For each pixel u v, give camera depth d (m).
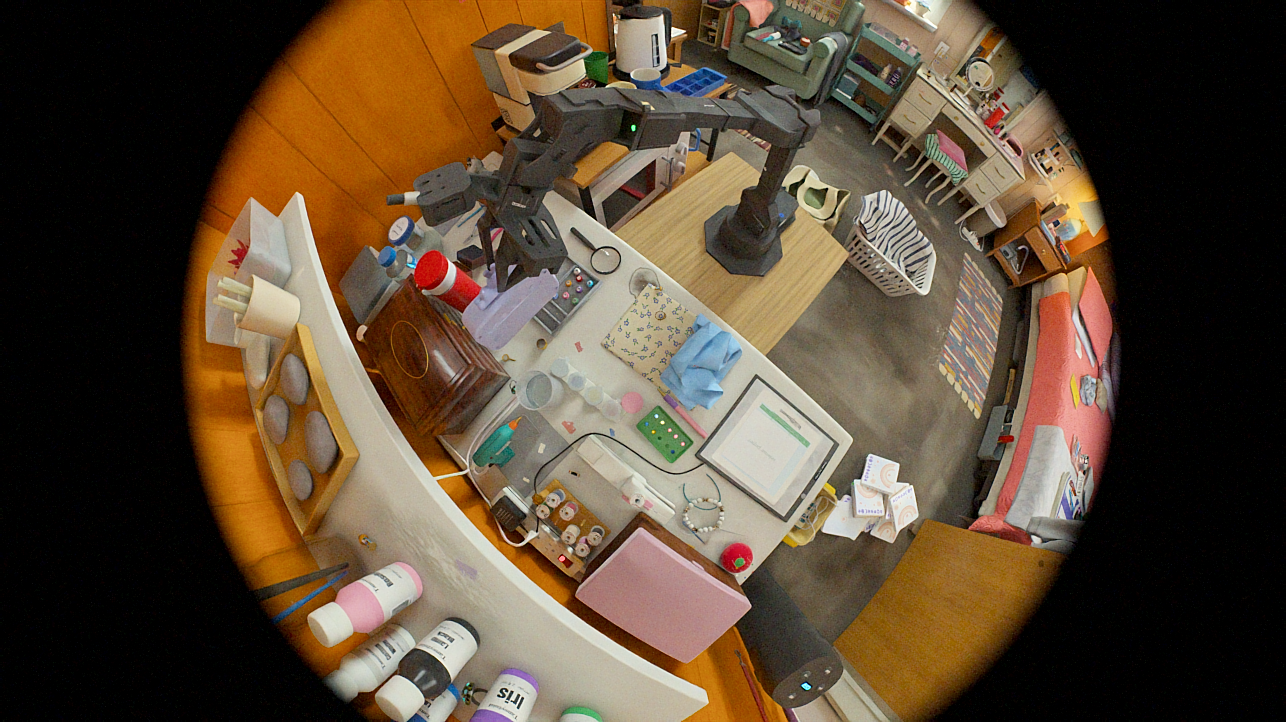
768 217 0.601
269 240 0.223
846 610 1.075
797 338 1.396
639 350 0.622
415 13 0.286
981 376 1.350
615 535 0.543
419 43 0.350
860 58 1.385
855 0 0.993
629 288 0.650
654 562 0.421
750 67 1.687
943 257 1.537
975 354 1.383
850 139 1.739
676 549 0.466
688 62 1.898
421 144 0.558
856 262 1.440
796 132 0.328
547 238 0.280
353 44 0.240
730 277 0.748
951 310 1.450
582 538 0.526
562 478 0.566
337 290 0.589
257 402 0.169
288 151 0.272
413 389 0.442
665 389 0.605
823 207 1.368
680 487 0.566
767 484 0.558
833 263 0.765
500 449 0.479
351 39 0.229
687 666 0.441
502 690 0.119
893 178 1.672
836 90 1.639
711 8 1.716
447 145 0.625
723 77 0.717
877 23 1.098
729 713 0.326
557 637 0.158
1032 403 0.959
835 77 1.604
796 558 1.165
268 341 0.198
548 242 0.278
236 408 0.159
